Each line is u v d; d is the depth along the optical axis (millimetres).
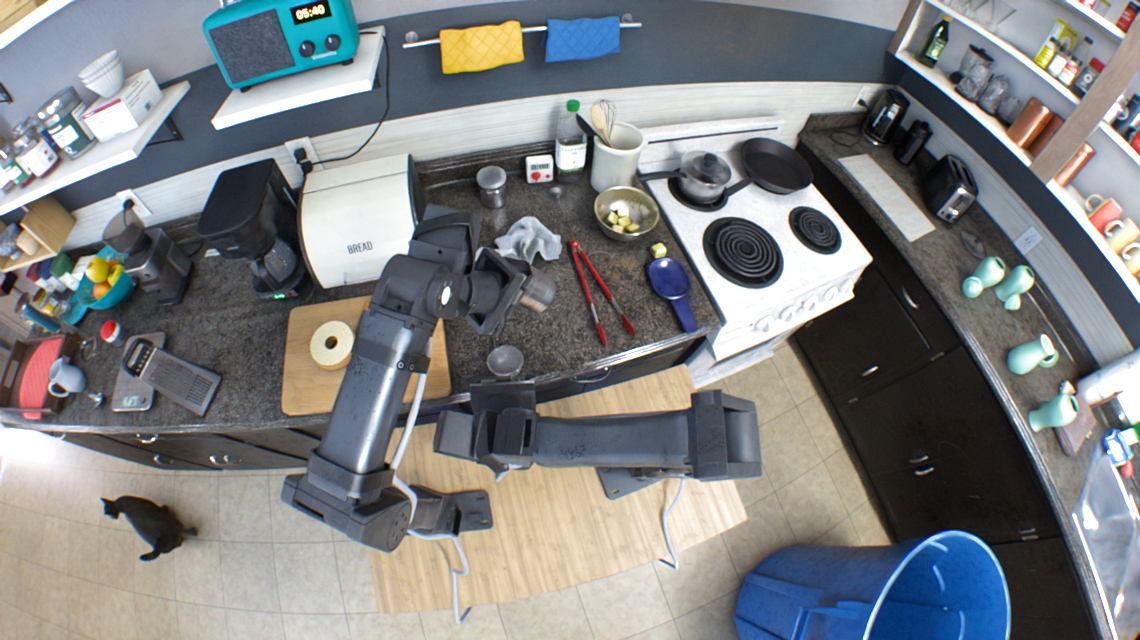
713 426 305
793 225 1051
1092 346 554
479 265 516
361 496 236
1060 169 582
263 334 712
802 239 1034
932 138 1221
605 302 837
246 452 819
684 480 581
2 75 288
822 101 1284
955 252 969
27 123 352
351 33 528
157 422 515
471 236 404
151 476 959
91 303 607
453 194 1036
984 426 676
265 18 438
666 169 1149
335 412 268
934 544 552
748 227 1017
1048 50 547
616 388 749
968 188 938
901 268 1026
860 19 999
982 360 704
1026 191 832
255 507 1030
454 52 724
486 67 765
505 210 1005
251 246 630
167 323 681
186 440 651
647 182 1104
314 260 756
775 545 1069
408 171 833
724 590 968
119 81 421
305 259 744
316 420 617
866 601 463
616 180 1004
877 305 1141
